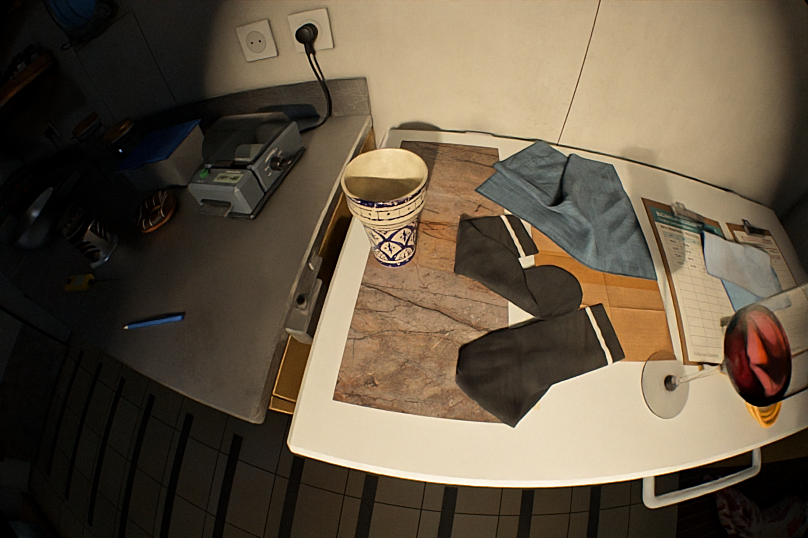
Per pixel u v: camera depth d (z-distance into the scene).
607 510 0.758
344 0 0.388
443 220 0.422
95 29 0.325
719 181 0.505
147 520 0.713
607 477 0.228
